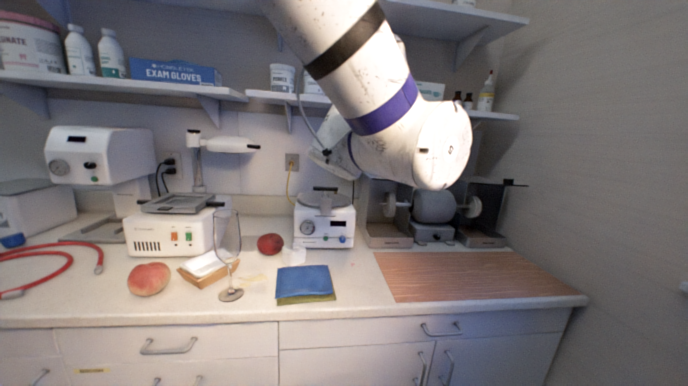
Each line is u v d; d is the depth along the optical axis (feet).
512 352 2.390
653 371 1.797
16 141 2.947
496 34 2.982
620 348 2.006
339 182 3.644
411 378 2.298
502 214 3.365
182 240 2.289
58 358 1.761
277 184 3.530
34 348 1.715
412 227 3.171
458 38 3.200
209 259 2.199
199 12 2.870
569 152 2.493
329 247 2.716
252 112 3.229
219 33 2.955
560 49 2.611
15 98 2.559
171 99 3.079
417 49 3.305
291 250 2.398
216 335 1.884
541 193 2.792
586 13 2.355
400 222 3.358
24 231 2.458
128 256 2.323
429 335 2.022
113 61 2.528
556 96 2.646
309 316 1.831
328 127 1.218
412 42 3.273
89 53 2.510
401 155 0.827
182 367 1.924
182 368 1.927
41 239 2.495
